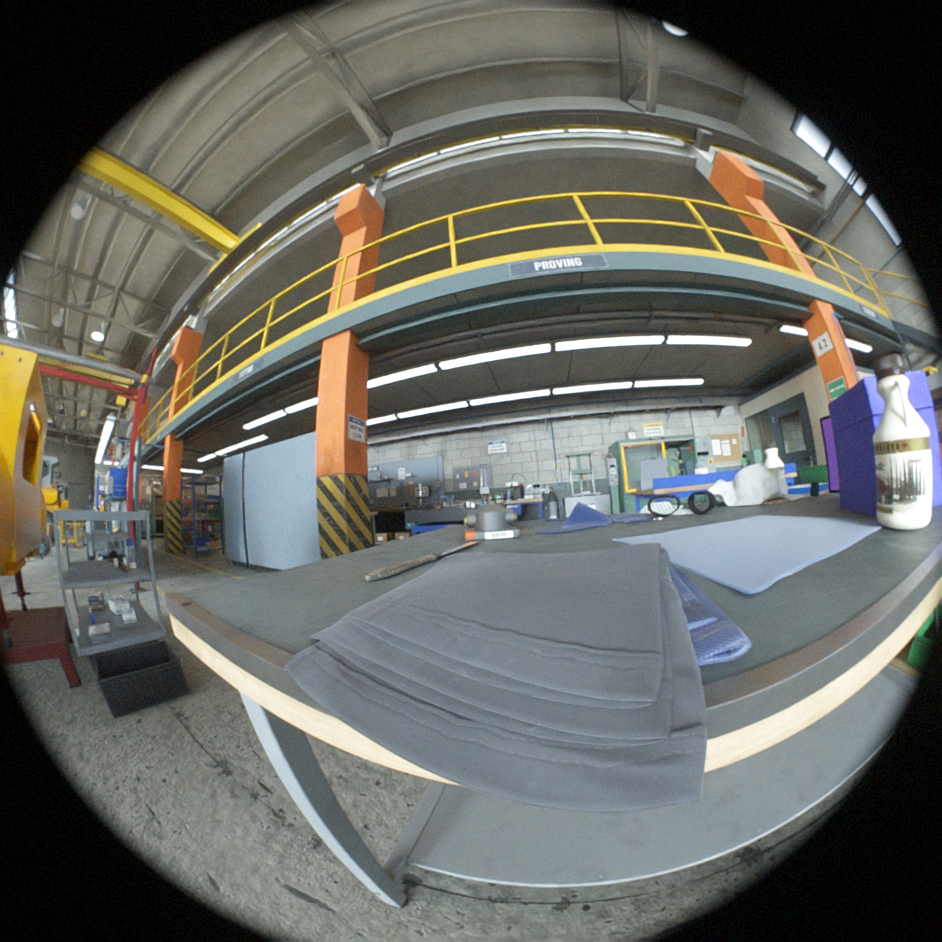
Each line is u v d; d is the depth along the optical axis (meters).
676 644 0.068
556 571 0.149
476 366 3.788
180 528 4.412
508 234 4.320
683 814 0.184
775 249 1.309
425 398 4.886
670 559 0.210
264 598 0.181
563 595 0.116
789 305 1.364
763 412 3.756
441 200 3.439
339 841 0.137
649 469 2.426
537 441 5.214
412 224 3.943
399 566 0.284
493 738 0.056
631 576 0.120
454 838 0.274
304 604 0.178
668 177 2.190
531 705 0.063
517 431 5.335
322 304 5.852
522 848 0.233
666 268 1.666
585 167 2.526
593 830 0.240
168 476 4.211
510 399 5.213
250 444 6.382
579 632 0.087
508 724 0.059
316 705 0.084
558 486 5.055
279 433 5.859
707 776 0.250
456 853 0.232
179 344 4.203
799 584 0.083
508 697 0.068
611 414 4.615
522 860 0.201
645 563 0.130
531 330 2.702
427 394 4.707
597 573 0.134
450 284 2.239
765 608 0.082
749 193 1.148
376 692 0.078
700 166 1.596
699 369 3.532
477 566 0.180
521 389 4.706
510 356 3.282
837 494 0.262
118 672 0.467
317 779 0.170
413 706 0.071
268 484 3.439
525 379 4.303
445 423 5.771
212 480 4.592
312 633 0.131
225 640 0.106
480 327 2.700
